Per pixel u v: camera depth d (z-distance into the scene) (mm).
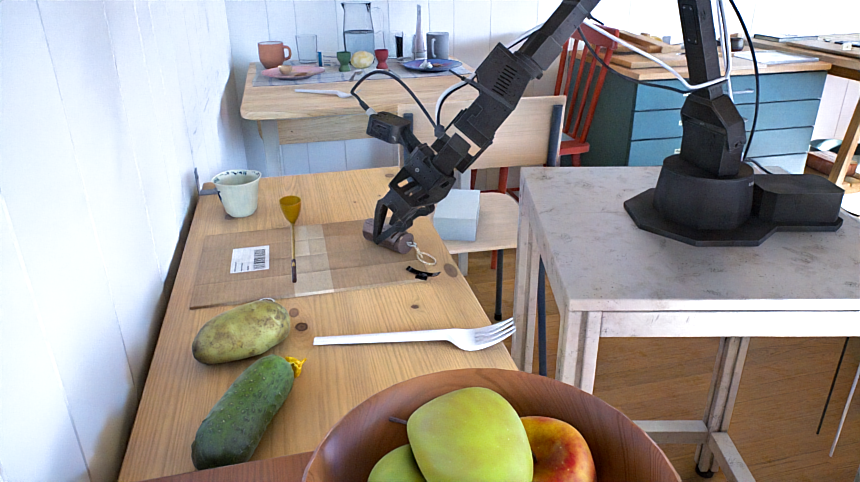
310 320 722
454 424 311
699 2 773
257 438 516
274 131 1932
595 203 990
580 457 348
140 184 749
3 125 406
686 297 722
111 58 680
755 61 810
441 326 708
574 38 2366
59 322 463
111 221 618
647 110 2182
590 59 2421
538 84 2637
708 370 1781
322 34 2355
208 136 1416
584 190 1043
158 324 765
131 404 619
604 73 2168
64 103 522
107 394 552
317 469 349
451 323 713
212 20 1761
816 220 892
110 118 652
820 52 2366
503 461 298
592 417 396
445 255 871
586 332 740
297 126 2414
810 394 1681
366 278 804
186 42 1233
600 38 2178
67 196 506
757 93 838
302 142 2443
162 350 670
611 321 735
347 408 583
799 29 2824
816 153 2566
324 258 857
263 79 1963
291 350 668
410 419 354
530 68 746
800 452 1489
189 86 1213
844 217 930
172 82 1034
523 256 1190
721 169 856
